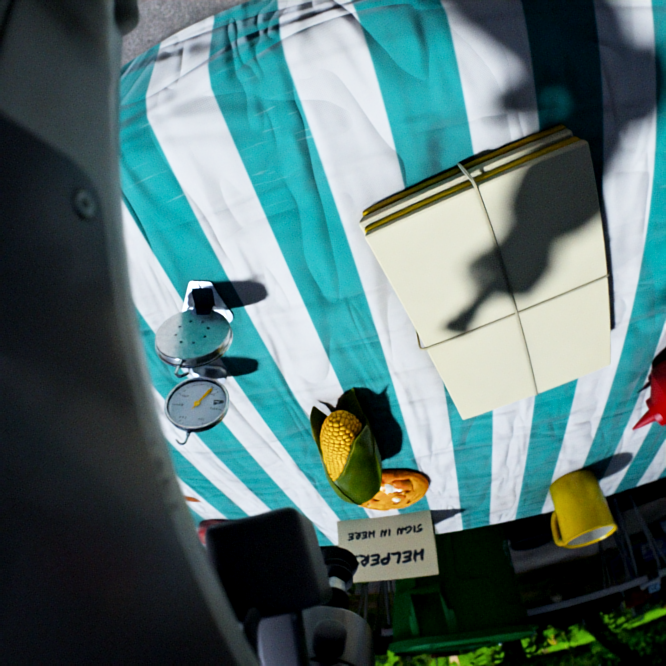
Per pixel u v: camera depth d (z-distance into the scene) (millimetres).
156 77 214
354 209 249
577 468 472
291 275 284
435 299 251
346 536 556
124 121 213
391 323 310
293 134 218
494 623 1231
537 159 190
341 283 287
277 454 442
